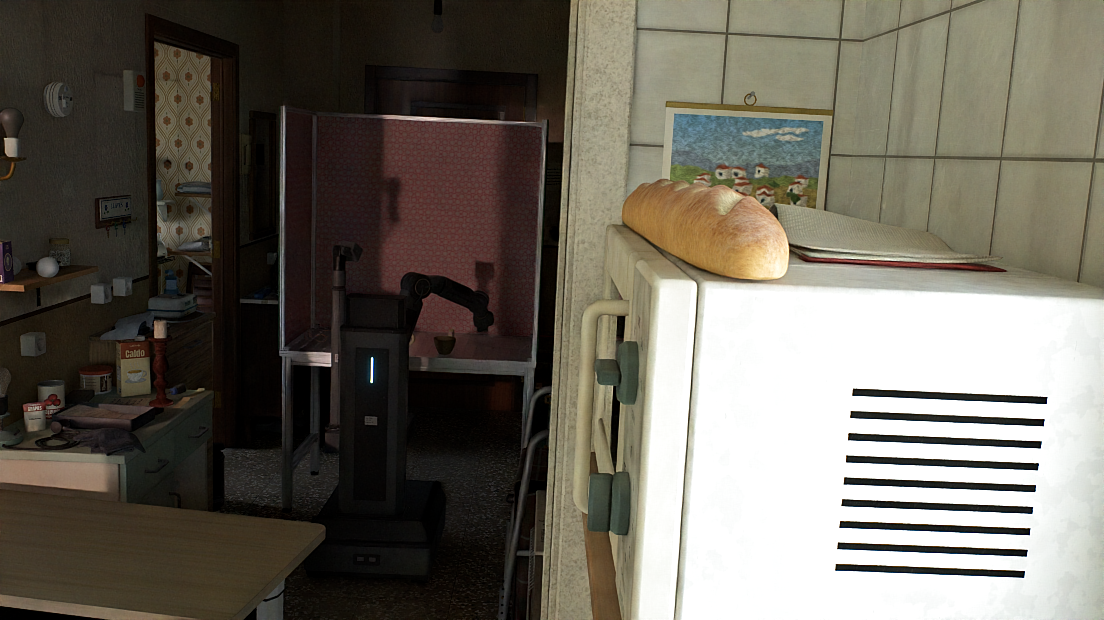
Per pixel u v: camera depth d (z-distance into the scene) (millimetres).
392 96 5863
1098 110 725
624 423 709
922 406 588
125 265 3728
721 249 580
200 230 5963
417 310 3859
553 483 1408
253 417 5497
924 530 600
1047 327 582
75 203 3306
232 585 1975
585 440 725
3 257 2662
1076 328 583
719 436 588
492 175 4661
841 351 582
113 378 3446
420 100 5871
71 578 1969
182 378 3667
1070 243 755
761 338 580
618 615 696
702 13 1268
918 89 1078
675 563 602
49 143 3114
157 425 2989
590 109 1270
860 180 1261
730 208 614
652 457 590
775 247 565
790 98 1287
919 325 580
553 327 6105
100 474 2714
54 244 3176
